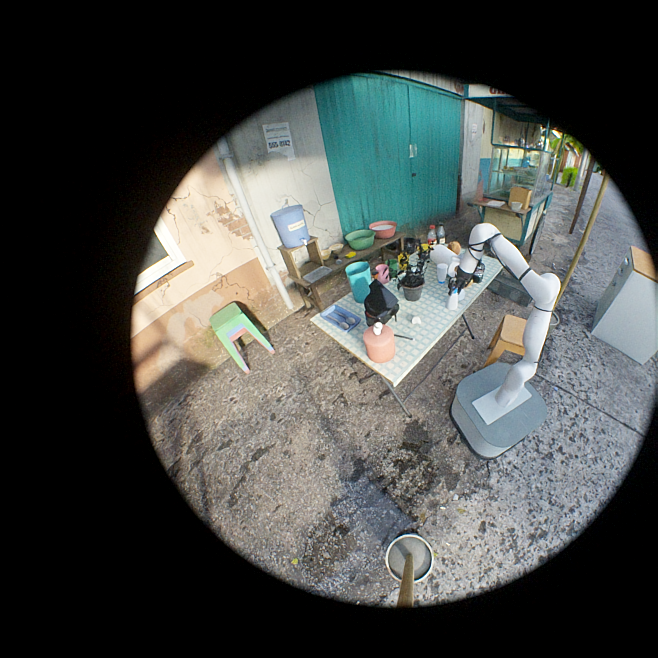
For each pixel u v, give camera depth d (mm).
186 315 1420
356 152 1974
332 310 1101
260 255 1739
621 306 1424
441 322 990
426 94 2109
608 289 1847
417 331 960
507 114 2221
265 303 1991
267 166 1390
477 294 1138
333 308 1105
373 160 2173
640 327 1353
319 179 1793
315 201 1887
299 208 1539
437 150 2836
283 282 2048
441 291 1159
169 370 1435
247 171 1297
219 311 1561
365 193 2342
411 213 3162
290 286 2133
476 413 1095
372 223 2682
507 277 2457
